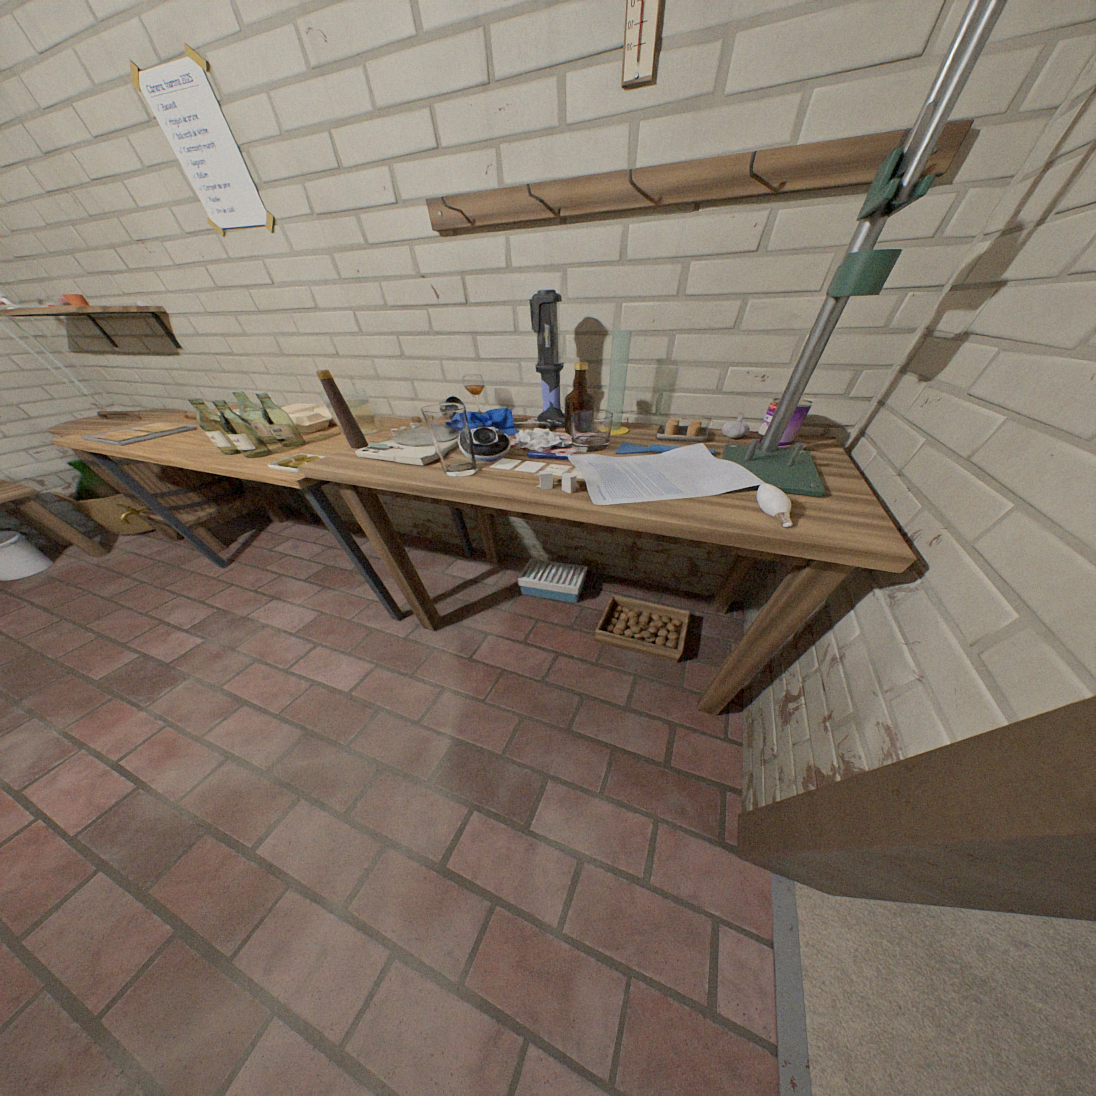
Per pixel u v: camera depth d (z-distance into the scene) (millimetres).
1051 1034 529
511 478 647
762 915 639
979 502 398
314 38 645
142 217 1021
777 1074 507
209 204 924
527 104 615
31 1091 509
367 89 670
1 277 1423
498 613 1297
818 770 540
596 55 555
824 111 521
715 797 795
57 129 922
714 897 660
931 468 497
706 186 600
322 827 765
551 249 749
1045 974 576
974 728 324
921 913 637
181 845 743
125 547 1733
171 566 1591
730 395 834
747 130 557
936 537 446
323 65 668
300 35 650
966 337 514
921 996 561
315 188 816
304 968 599
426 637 1208
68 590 1463
